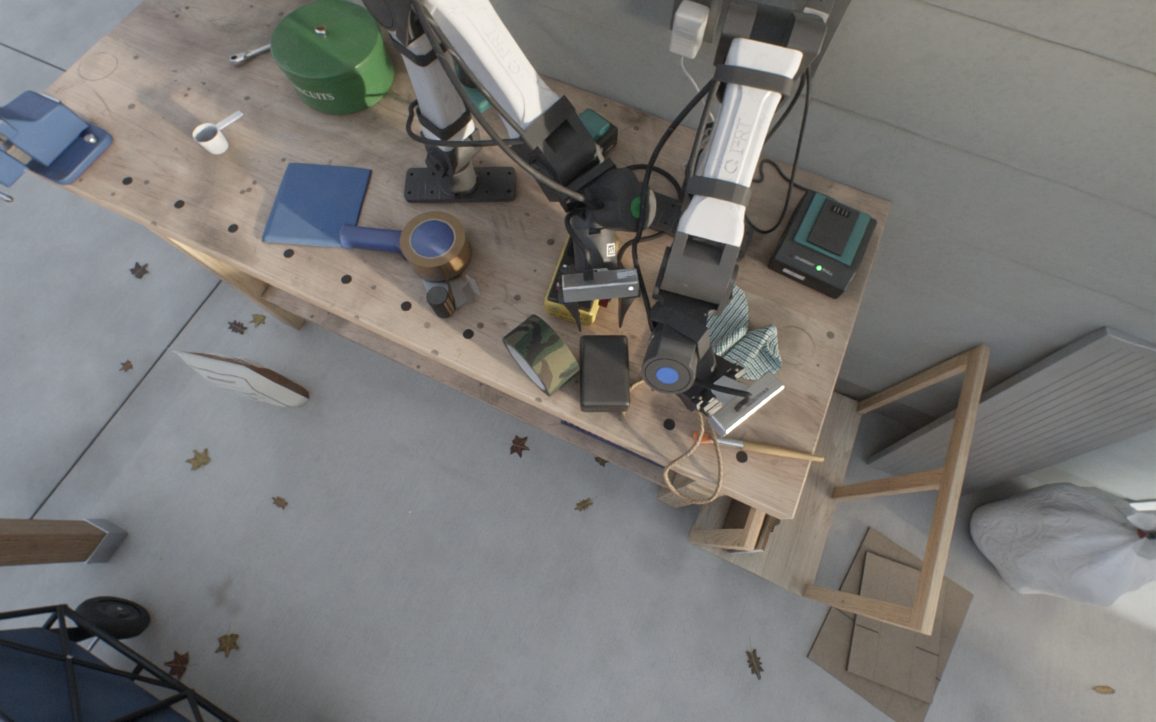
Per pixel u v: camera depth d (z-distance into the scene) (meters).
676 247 0.510
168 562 1.536
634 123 0.977
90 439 1.657
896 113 0.784
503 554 1.553
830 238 0.826
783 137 0.913
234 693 1.424
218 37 1.041
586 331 0.831
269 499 1.600
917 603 0.997
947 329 1.179
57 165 0.913
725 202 0.493
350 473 1.629
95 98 0.984
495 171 0.918
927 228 0.956
